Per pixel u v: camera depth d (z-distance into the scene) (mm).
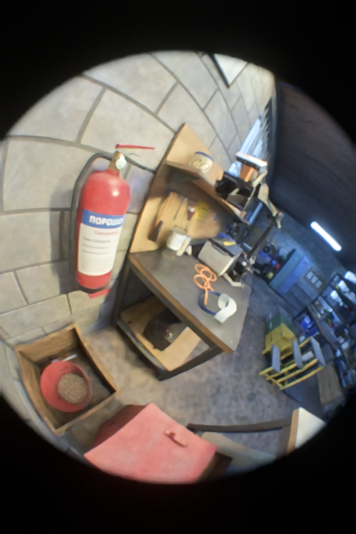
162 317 904
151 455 139
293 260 3656
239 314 630
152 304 1208
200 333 492
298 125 542
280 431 430
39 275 327
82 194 235
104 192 241
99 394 524
